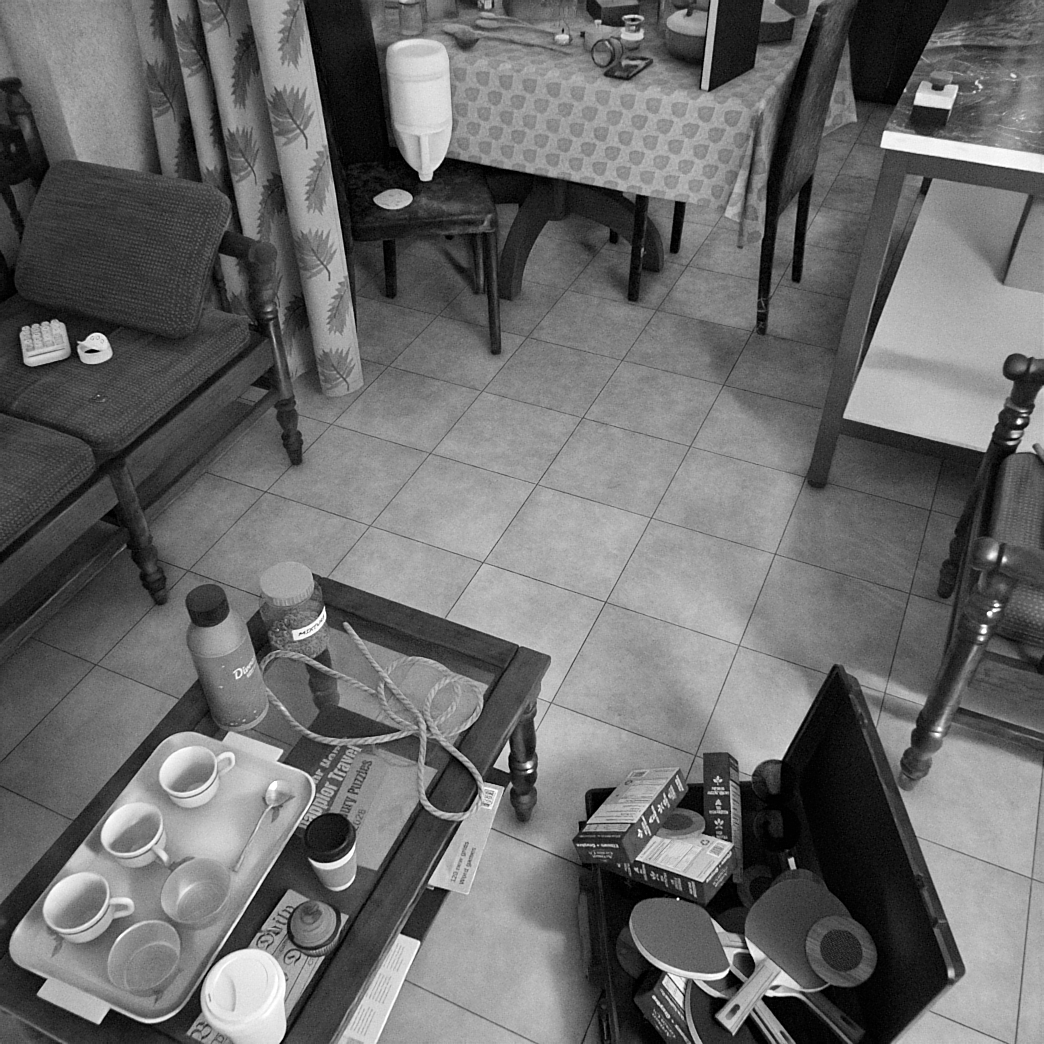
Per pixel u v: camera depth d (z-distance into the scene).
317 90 2.281
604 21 2.845
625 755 1.976
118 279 2.199
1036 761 1.959
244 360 2.294
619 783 1.930
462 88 2.743
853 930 1.510
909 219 3.609
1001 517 1.799
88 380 2.120
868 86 4.342
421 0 2.876
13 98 2.239
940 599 2.270
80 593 2.307
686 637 2.195
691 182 2.631
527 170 2.815
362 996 1.223
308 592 1.517
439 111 2.656
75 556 2.361
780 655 2.156
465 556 2.383
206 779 1.419
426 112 2.640
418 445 2.691
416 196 2.760
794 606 2.258
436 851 1.350
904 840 1.384
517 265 3.172
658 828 1.673
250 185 2.431
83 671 2.141
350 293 2.625
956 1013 1.618
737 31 2.472
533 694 1.558
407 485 2.572
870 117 4.289
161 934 1.249
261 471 2.618
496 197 3.423
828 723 1.700
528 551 2.393
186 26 2.224
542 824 1.868
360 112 2.873
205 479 2.596
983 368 2.516
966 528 2.112
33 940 1.262
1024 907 1.745
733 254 3.435
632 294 3.194
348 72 2.798
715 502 2.515
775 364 2.953
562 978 1.663
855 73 4.335
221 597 1.354
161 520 2.484
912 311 2.714
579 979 1.661
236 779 1.429
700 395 2.844
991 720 1.729
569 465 2.625
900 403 2.413
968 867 1.799
